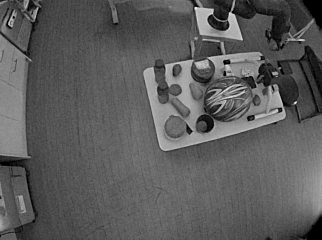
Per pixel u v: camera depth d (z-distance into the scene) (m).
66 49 2.179
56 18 2.379
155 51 2.000
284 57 1.796
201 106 1.062
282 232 1.351
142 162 1.764
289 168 1.524
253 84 0.939
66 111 1.978
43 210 1.766
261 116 0.974
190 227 1.563
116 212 1.685
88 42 2.152
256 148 1.640
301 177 1.465
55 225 1.713
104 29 2.168
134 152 1.793
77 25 2.259
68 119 1.954
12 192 1.439
